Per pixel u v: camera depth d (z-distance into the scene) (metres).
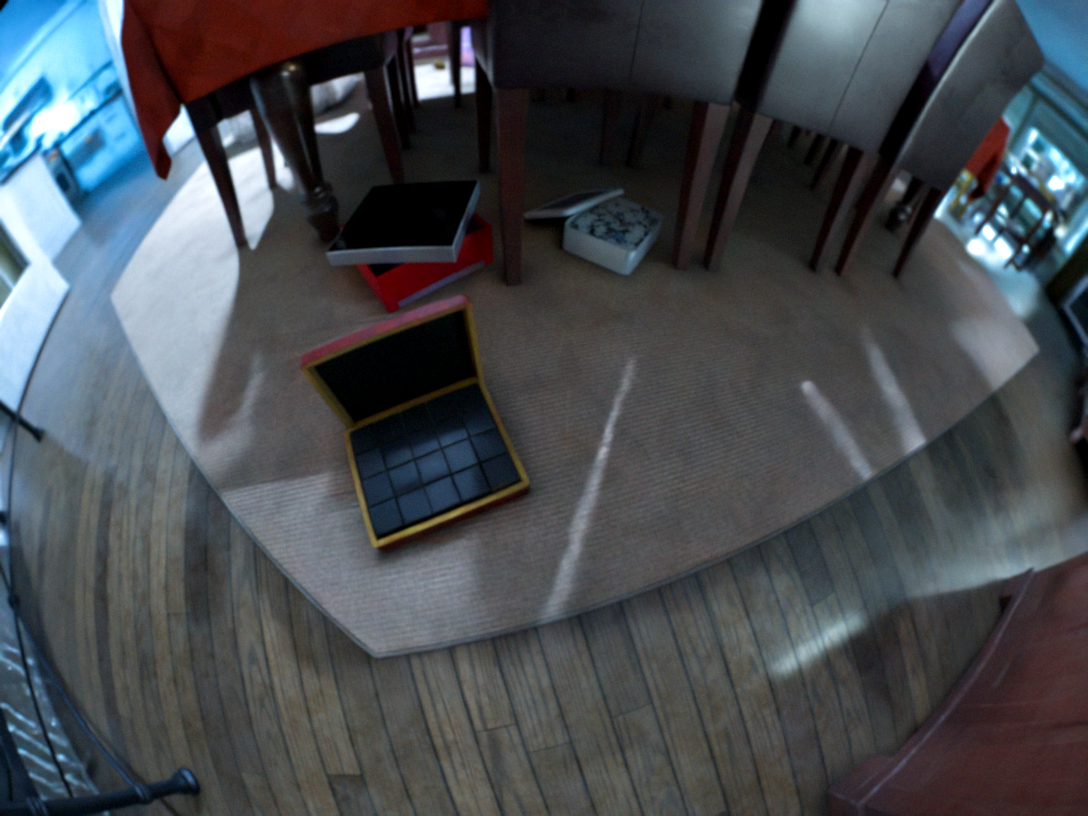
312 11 0.268
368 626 0.423
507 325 0.665
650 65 0.402
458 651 0.424
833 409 0.626
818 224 0.985
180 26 0.166
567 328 0.669
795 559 0.496
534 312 0.683
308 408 0.566
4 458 0.381
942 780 0.166
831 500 0.537
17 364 0.468
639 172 0.996
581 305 0.698
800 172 1.217
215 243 0.809
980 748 0.156
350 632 0.420
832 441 0.592
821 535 0.514
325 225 0.727
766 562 0.494
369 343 0.438
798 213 0.999
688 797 0.331
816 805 0.296
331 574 0.449
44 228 0.832
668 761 0.360
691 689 0.410
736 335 0.692
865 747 0.334
